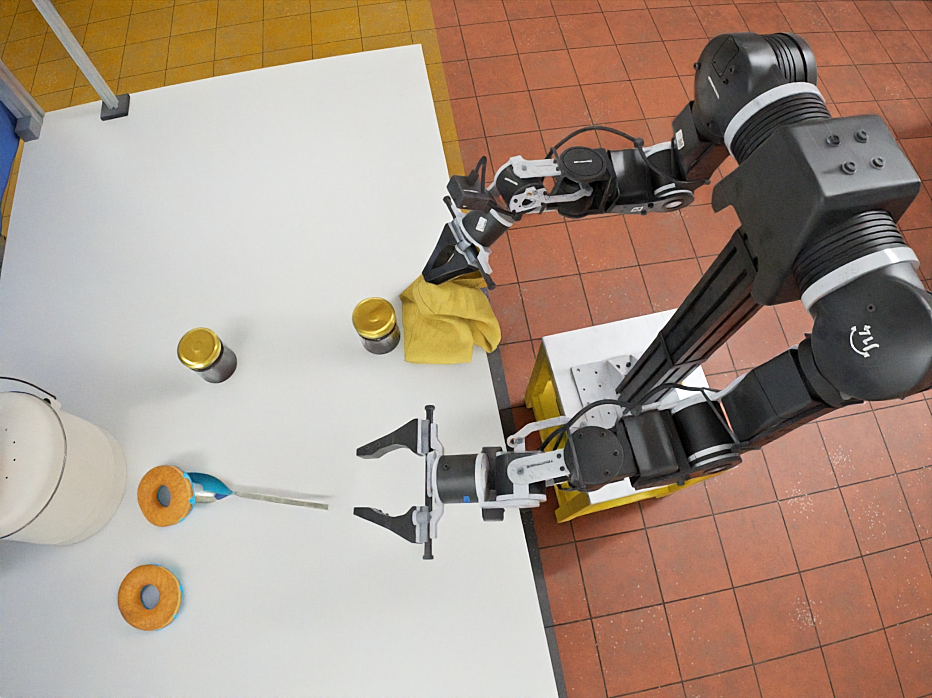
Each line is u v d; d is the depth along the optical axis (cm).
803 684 140.0
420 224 105.6
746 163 54.5
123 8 230.6
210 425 91.8
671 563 151.5
